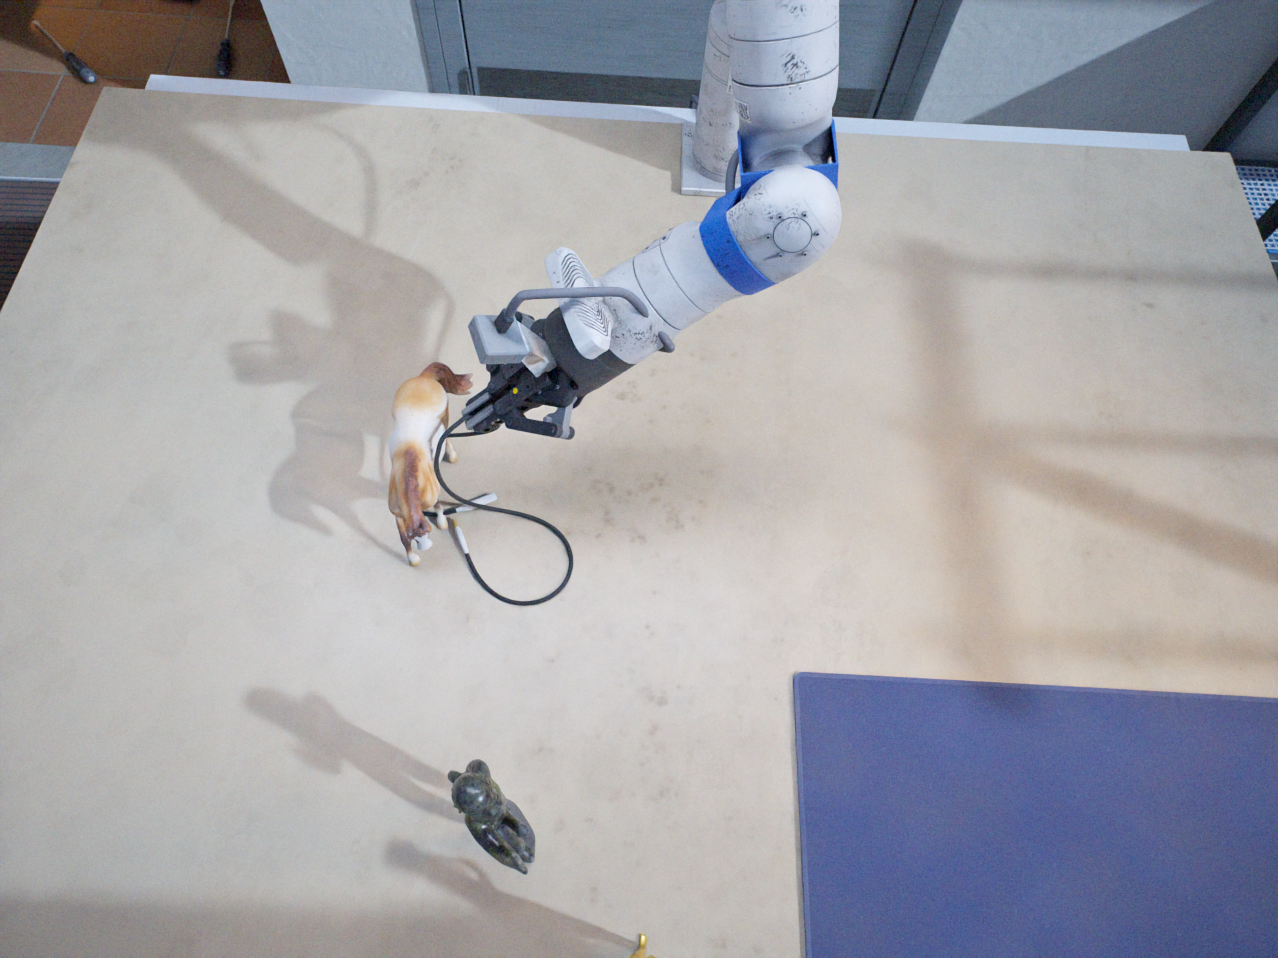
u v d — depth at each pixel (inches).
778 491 35.14
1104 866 29.06
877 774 30.12
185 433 35.39
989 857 29.05
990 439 36.61
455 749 30.14
